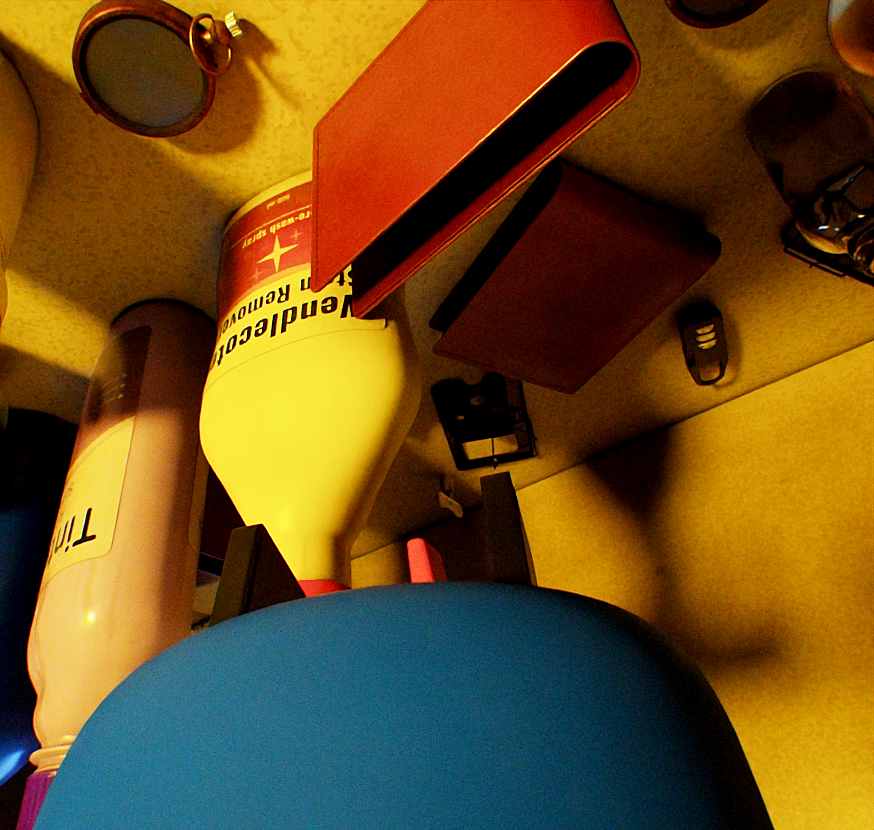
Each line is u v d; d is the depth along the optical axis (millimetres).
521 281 340
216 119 283
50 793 69
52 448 415
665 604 437
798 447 428
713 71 284
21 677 351
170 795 57
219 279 302
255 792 54
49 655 271
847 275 379
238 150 295
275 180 308
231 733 59
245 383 248
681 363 435
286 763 55
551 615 66
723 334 398
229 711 60
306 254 273
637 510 475
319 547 218
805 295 395
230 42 260
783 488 423
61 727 266
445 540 564
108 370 339
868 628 368
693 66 281
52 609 274
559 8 189
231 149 295
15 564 371
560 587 485
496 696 58
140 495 293
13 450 401
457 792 52
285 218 288
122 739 64
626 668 63
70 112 276
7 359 385
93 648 264
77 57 247
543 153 201
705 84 288
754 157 318
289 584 107
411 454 494
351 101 269
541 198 323
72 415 429
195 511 311
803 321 412
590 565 479
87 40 243
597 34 175
